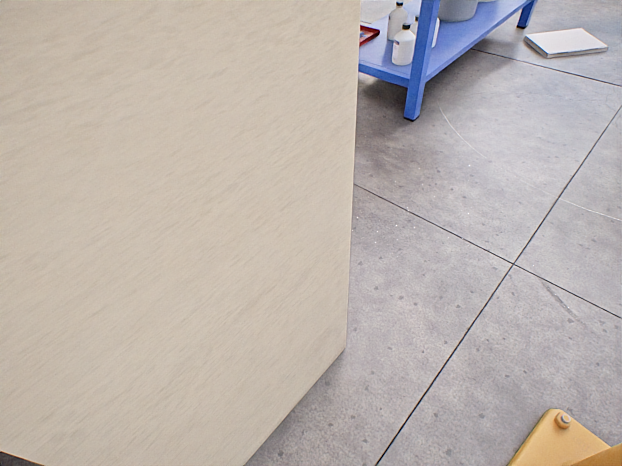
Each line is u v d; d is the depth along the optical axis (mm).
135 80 262
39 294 285
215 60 301
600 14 2293
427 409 912
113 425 431
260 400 740
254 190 415
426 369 974
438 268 1174
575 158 1462
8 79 210
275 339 652
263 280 524
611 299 1067
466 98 1788
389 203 1371
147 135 288
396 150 1568
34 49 212
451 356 992
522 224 1266
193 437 599
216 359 533
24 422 334
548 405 900
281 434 897
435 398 927
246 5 297
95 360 361
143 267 349
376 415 911
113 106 259
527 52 2043
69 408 366
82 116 247
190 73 290
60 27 216
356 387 957
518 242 1219
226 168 367
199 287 426
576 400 903
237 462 818
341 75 431
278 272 545
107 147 270
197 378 519
